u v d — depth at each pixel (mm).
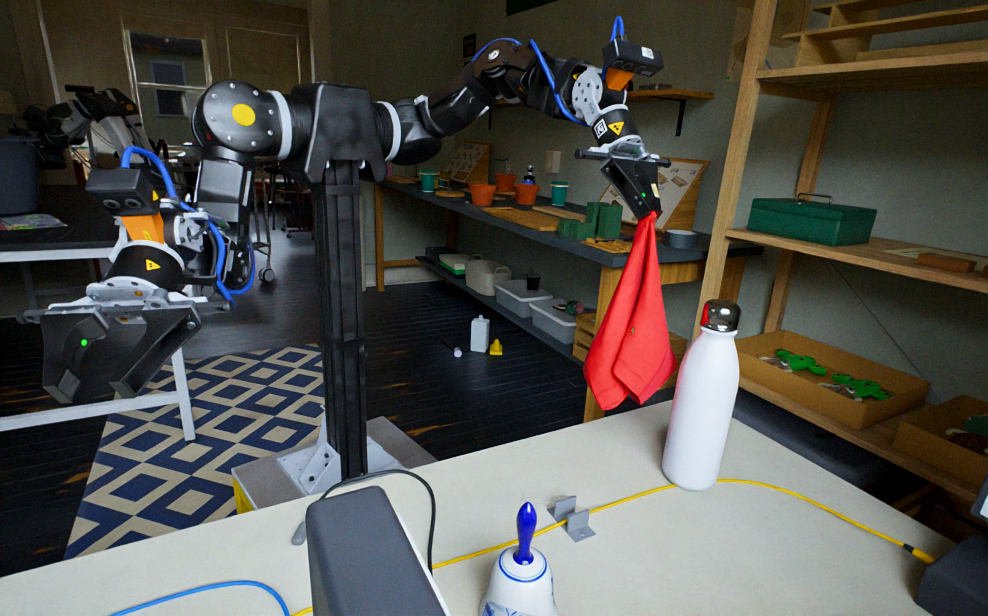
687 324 2197
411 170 3958
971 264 1068
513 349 3007
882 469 1303
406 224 4070
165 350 461
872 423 1281
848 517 653
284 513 603
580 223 1756
